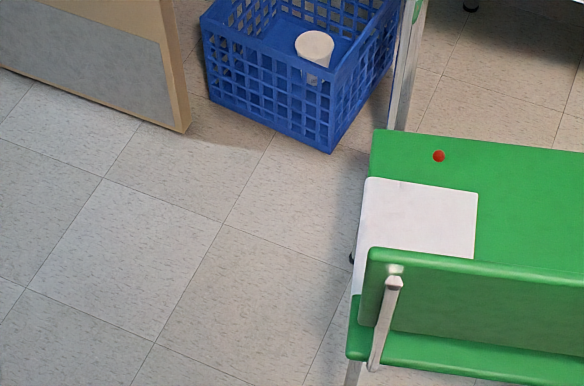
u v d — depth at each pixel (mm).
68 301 1666
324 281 1693
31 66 1947
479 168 1294
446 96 1980
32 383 1567
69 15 1719
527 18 2132
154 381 1569
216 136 1909
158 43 1664
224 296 1673
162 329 1631
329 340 1618
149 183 1833
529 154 1310
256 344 1613
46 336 1622
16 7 1780
